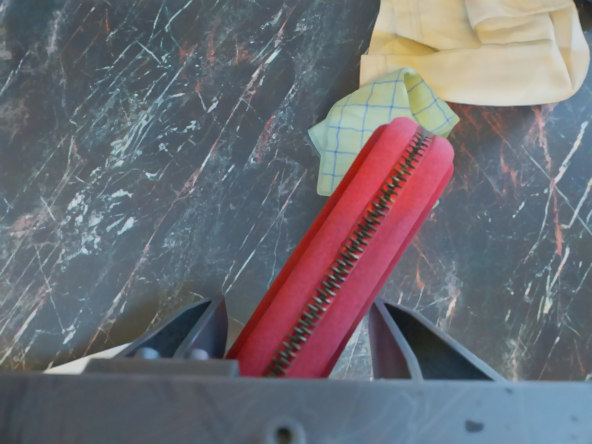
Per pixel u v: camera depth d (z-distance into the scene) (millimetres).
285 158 292
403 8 292
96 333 275
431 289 271
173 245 284
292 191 287
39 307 280
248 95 302
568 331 262
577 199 278
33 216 292
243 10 316
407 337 104
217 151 295
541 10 278
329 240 101
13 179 298
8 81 314
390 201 102
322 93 300
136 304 278
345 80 301
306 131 295
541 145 286
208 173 293
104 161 298
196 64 309
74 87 310
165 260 282
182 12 318
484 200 280
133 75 310
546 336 262
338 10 312
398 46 298
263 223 284
